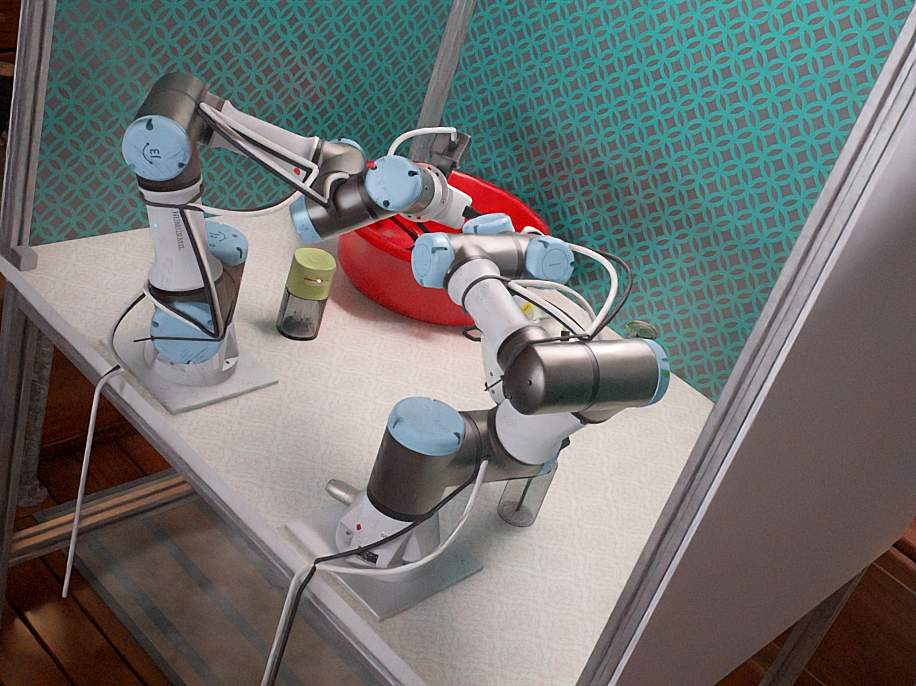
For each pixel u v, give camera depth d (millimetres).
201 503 2688
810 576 1528
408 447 1367
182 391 1640
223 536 2621
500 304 1292
